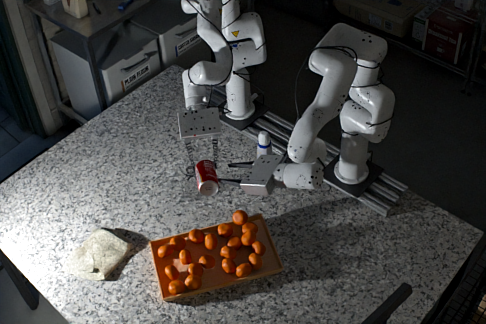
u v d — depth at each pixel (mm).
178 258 1934
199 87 1987
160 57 3189
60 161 2300
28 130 3563
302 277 1870
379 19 3796
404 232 1974
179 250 1937
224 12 2111
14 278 2440
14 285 2737
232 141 2333
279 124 2359
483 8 3342
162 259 1933
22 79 3163
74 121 3597
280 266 1880
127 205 2120
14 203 2148
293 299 1813
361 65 1733
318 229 2005
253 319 1769
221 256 1933
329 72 1658
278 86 3736
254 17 2147
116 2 2841
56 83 3380
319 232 1995
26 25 3017
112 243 1960
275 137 2321
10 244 2007
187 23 3171
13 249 1991
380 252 1921
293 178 1733
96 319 1784
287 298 1817
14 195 2178
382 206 2029
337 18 4291
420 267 1868
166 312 1798
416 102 3573
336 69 1643
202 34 1962
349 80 1653
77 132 2419
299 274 1879
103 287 1871
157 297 1839
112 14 2757
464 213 2934
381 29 3837
